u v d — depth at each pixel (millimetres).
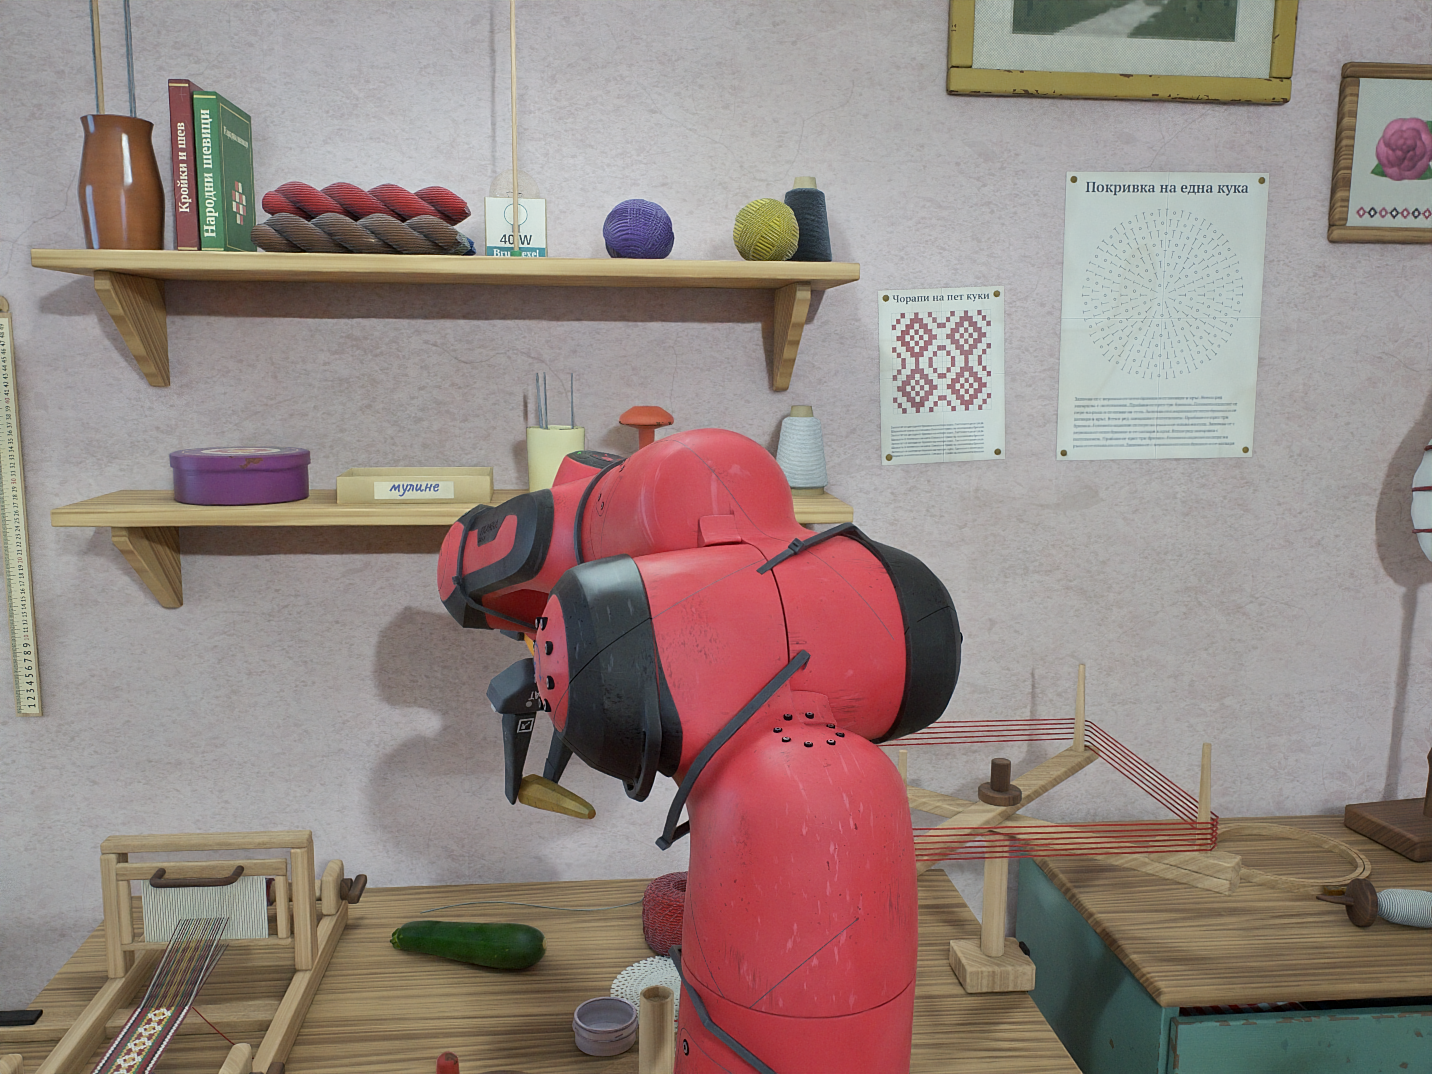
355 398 1523
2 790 1554
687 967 544
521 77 1484
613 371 1549
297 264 1296
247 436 1517
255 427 1516
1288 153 1593
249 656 1559
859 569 597
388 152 1482
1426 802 1621
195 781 1577
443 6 1462
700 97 1508
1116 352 1610
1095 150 1567
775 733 539
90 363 1485
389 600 1566
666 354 1553
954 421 1603
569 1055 1210
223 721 1569
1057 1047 1232
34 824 1565
